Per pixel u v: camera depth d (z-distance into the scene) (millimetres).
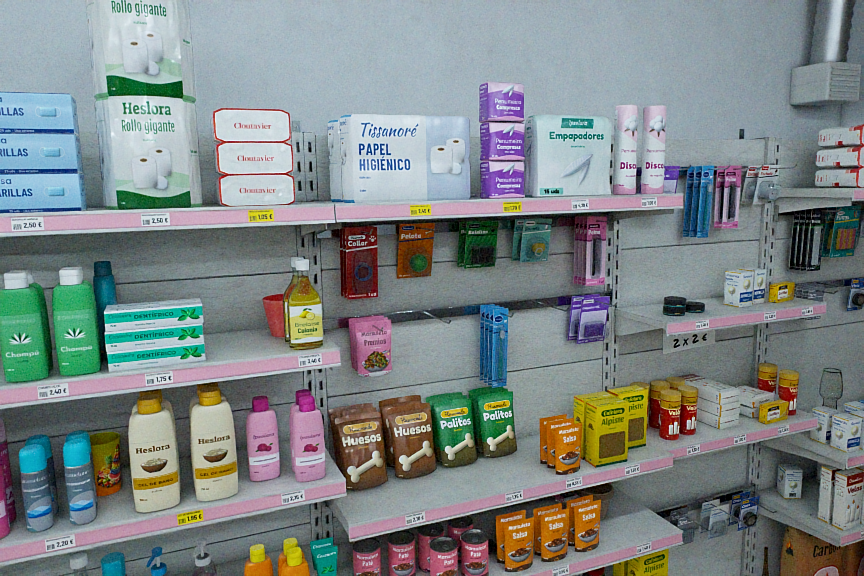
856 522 2280
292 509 1839
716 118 2443
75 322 1307
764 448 2544
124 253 1587
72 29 1624
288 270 1745
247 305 1716
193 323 1399
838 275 2573
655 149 1800
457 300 1949
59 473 1598
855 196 2102
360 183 1505
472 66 2043
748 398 2259
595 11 2184
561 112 2186
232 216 1379
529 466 1885
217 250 1669
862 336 2678
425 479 1815
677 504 2398
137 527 1390
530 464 1898
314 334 1500
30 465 1318
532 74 2126
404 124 1524
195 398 1487
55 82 1625
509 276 2006
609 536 1915
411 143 1534
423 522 1653
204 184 1636
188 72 1371
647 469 1919
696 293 2319
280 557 1551
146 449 1387
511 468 1874
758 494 2538
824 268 2537
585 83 2206
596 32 2196
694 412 2109
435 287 1916
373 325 1735
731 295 2169
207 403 1428
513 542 1738
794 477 2475
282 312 1600
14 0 1571
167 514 1408
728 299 2181
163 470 1407
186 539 1737
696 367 2366
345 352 1837
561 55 2157
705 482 2462
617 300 2175
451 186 1589
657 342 2280
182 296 1652
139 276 1607
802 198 2284
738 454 2509
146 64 1294
